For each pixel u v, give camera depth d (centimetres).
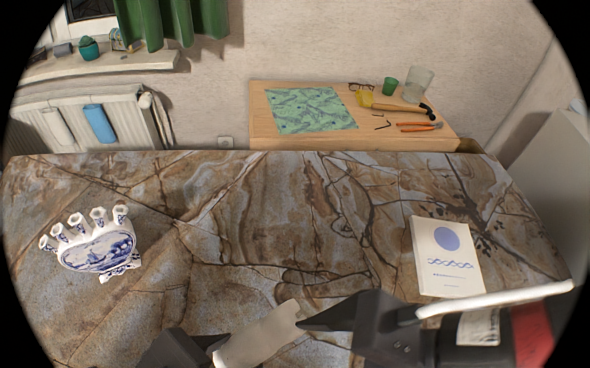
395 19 109.7
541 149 97.7
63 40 102.9
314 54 118.7
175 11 81.3
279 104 110.9
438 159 96.2
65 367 42.5
